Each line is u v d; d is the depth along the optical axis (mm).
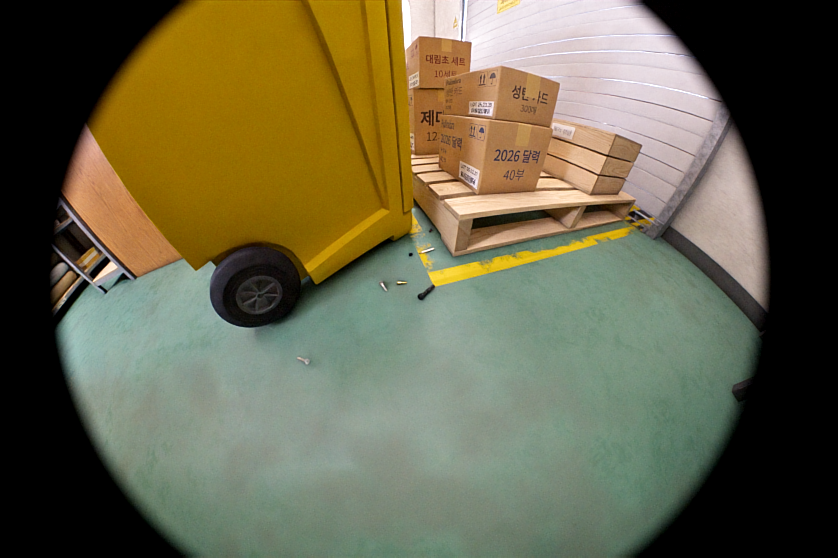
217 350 350
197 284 520
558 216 638
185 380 287
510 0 684
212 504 138
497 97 331
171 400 247
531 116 373
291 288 394
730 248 287
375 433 258
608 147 427
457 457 227
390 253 564
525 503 165
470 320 397
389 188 464
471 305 424
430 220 686
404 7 2090
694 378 200
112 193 319
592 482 158
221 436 224
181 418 227
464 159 528
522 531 137
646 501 103
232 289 288
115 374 244
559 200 511
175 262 648
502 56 1062
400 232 588
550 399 267
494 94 334
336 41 199
